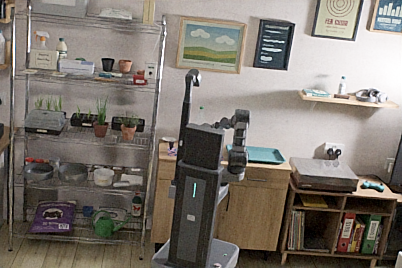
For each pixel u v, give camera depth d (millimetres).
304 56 4020
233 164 3486
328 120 4200
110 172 3885
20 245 3942
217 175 3206
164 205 3881
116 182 3839
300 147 4259
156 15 3850
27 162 3936
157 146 4176
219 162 3217
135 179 3952
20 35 3832
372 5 3930
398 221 4138
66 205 4083
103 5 3803
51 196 4253
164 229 3945
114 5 3808
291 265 4126
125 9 3822
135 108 4064
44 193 4241
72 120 3825
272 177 3866
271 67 4011
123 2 3806
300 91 4077
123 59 3857
